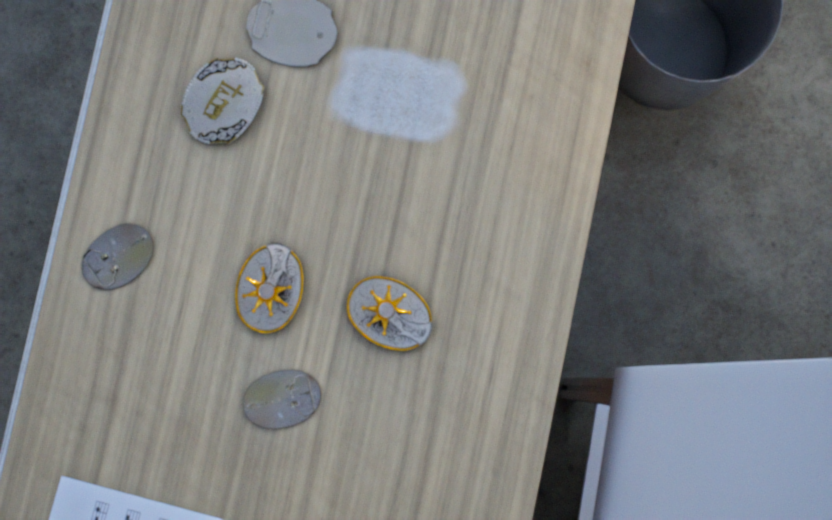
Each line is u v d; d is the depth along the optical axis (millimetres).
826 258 2368
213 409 1446
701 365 1105
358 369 1450
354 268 1460
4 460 1442
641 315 2357
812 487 747
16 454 1441
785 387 838
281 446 1442
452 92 1478
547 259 1462
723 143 2386
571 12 1487
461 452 1443
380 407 1447
